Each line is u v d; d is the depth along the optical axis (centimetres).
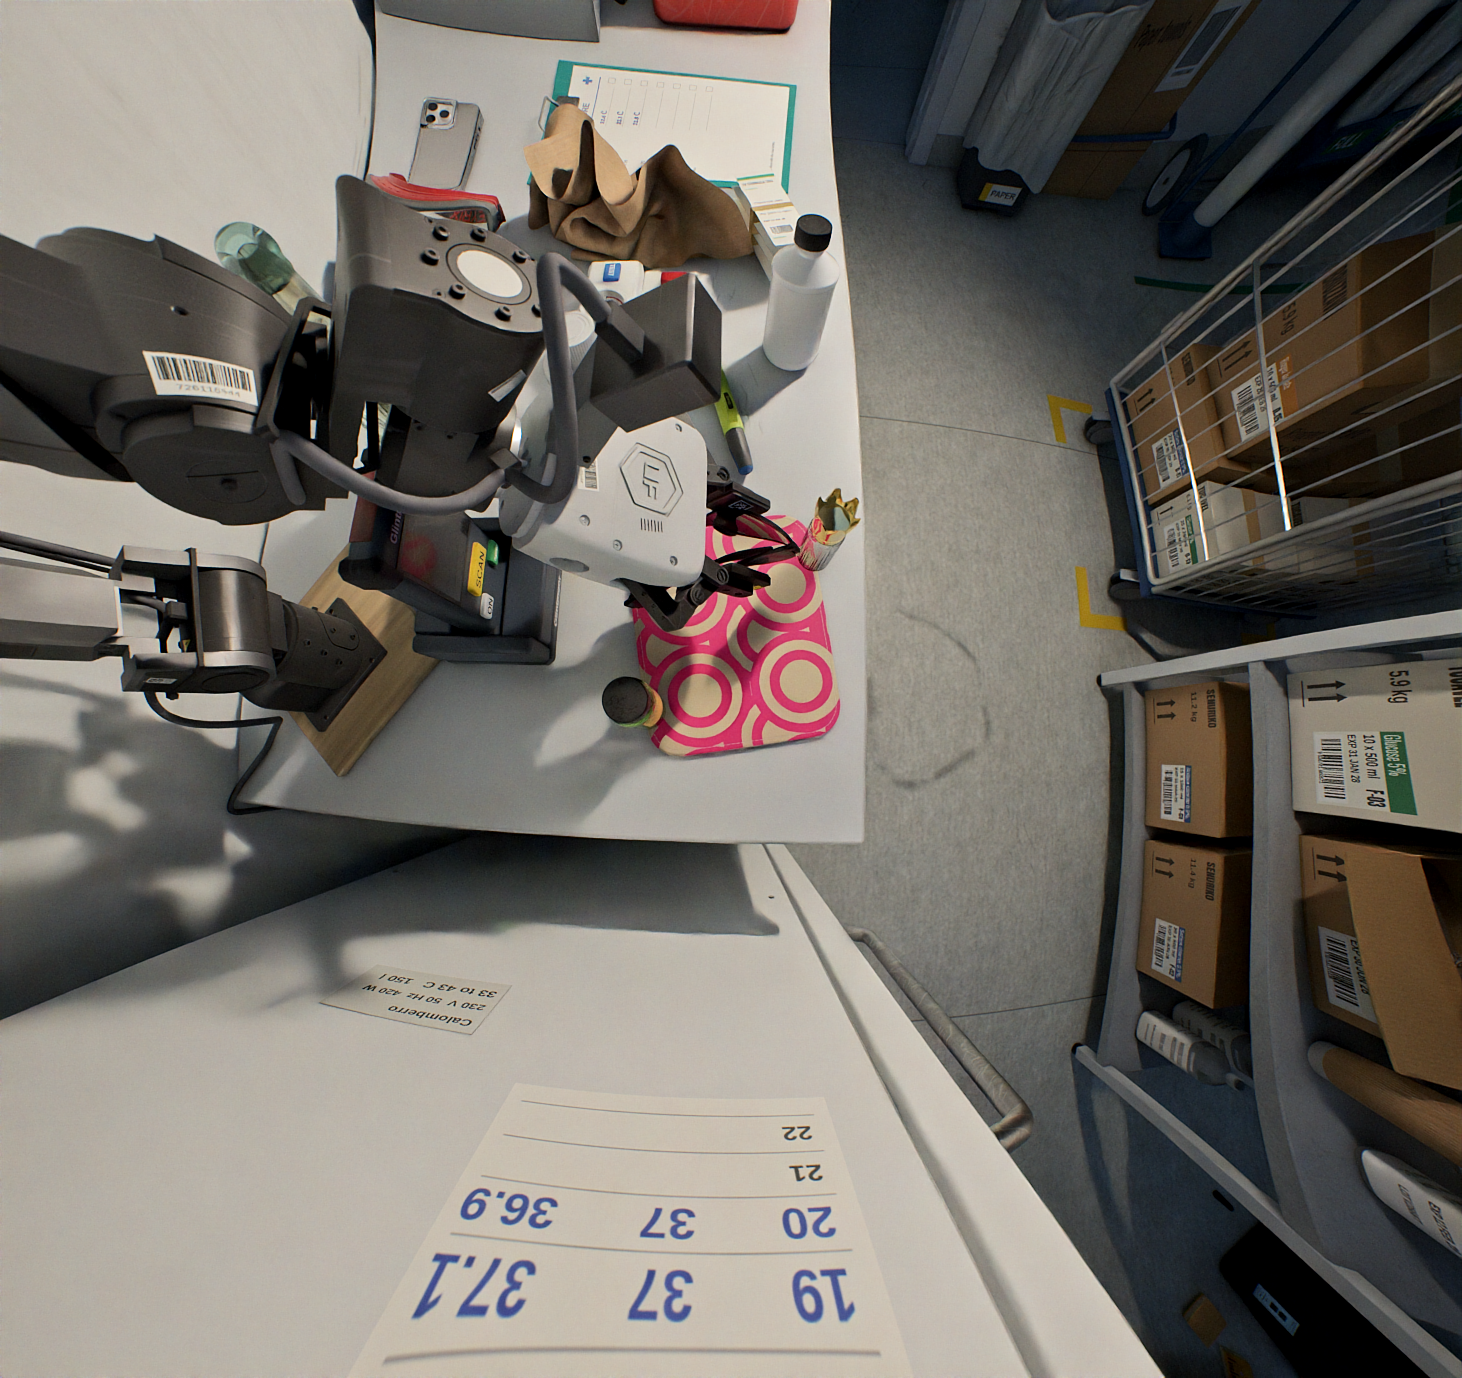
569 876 63.9
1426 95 137.9
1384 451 94.5
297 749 39.4
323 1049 21.9
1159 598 117.4
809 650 40.4
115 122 30.2
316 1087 19.0
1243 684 93.7
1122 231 150.0
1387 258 74.9
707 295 14.5
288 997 26.0
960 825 128.7
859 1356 10.7
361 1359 10.7
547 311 11.2
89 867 28.1
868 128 152.3
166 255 11.3
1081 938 126.1
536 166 33.8
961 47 122.7
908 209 148.1
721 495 31.5
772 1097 22.8
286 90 39.8
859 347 141.0
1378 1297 67.5
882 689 131.6
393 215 11.1
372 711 38.8
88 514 27.5
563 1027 28.6
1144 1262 116.9
